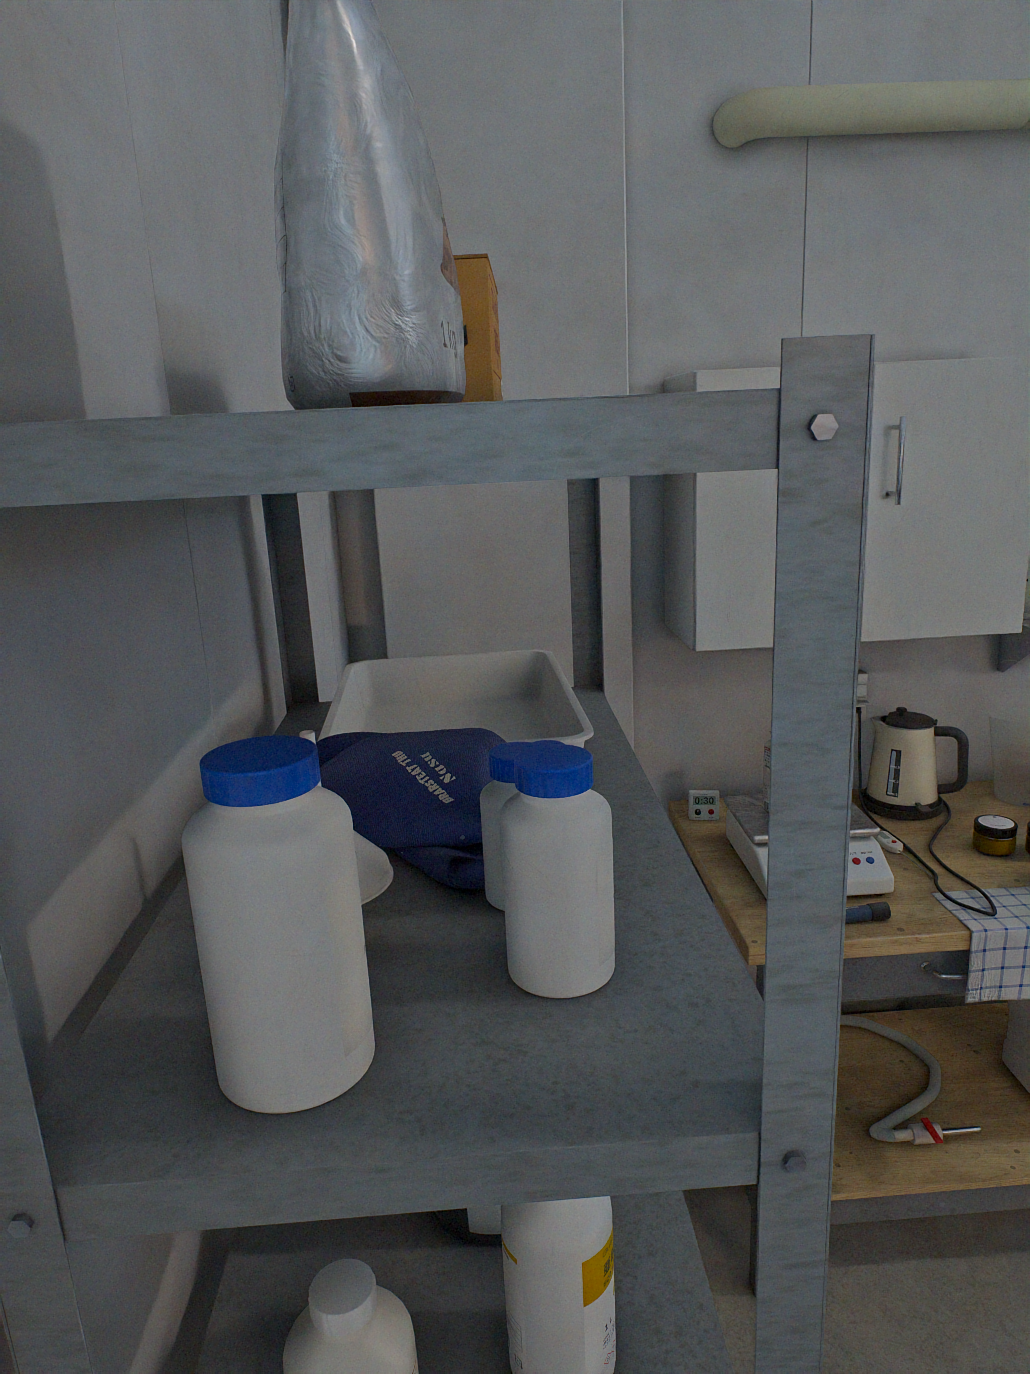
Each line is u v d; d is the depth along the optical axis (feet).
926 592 6.503
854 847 6.195
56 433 1.302
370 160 1.656
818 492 1.376
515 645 7.022
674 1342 2.645
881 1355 6.098
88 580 2.487
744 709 7.726
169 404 3.266
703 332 6.933
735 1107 1.740
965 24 6.500
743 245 6.791
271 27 5.614
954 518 6.377
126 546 2.774
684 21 6.396
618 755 3.612
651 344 6.934
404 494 6.686
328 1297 2.053
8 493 1.319
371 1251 2.986
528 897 2.043
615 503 6.788
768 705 7.729
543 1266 2.346
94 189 2.689
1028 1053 7.125
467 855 2.759
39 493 1.322
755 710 7.733
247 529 4.278
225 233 4.193
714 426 1.351
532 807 2.031
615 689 7.157
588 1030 1.981
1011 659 7.543
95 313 2.643
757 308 6.910
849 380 1.336
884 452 6.233
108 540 2.640
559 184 6.218
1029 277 6.964
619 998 2.087
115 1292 2.395
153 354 3.118
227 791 1.658
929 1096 7.099
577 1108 1.757
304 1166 1.648
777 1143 1.677
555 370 6.524
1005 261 6.924
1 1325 1.859
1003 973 5.710
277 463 1.330
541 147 6.154
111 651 2.615
